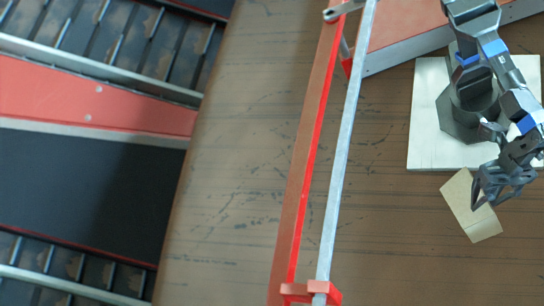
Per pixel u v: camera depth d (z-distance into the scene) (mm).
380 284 1467
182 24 2328
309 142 1339
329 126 1659
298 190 1289
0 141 1625
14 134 1646
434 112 1649
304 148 1333
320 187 1580
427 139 1614
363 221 1538
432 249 1504
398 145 1629
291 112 1682
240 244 1513
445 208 1550
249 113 1685
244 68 1756
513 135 1615
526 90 1195
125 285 1886
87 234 1780
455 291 1457
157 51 2231
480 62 1483
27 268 1708
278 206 1558
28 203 1675
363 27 1405
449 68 1699
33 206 1684
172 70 2244
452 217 1539
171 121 1937
